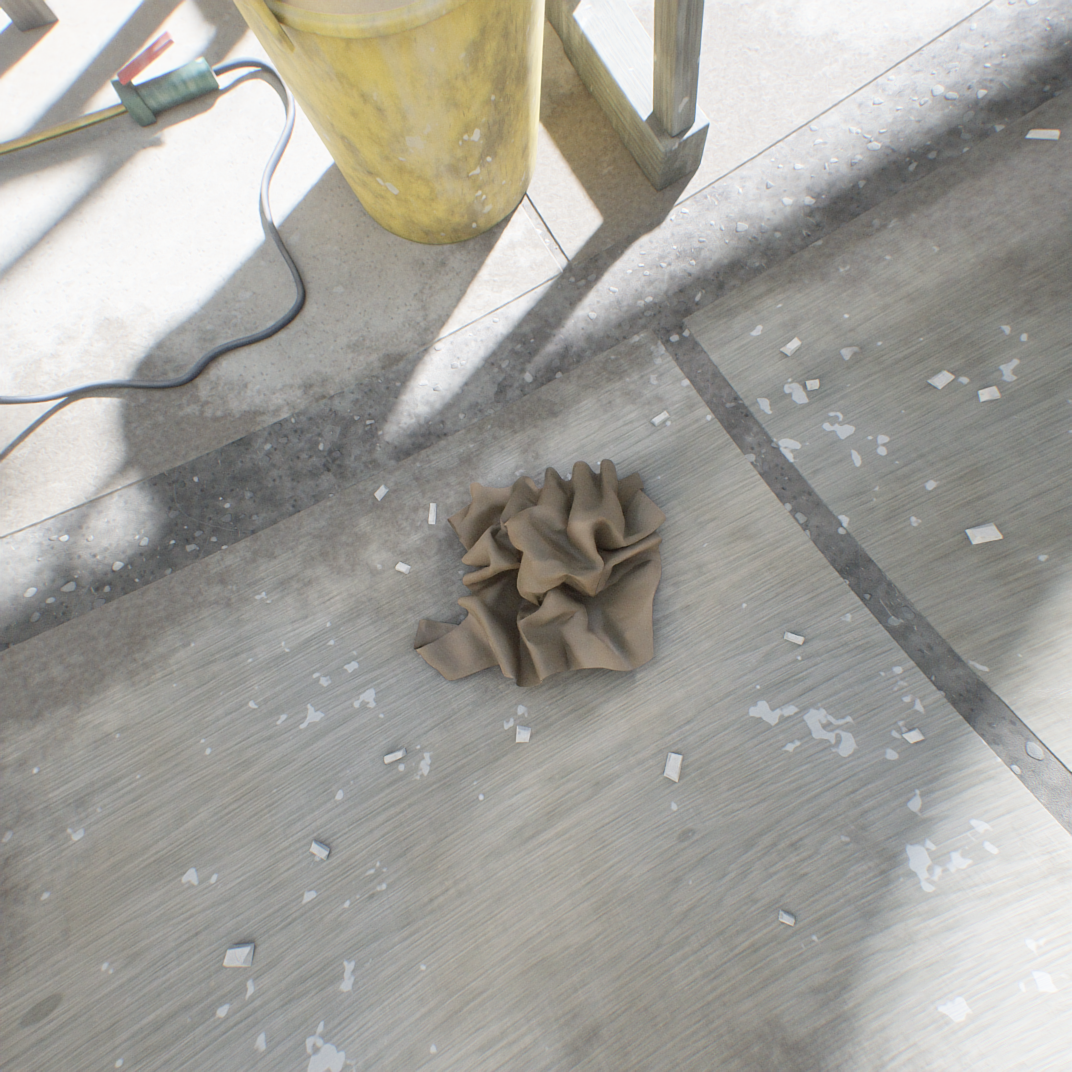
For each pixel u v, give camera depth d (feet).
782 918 1.664
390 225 2.439
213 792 1.918
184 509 2.228
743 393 2.137
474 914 1.743
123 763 1.975
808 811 1.736
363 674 1.975
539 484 2.115
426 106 1.901
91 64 2.858
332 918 1.782
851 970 1.637
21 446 2.356
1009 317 2.112
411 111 1.908
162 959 1.807
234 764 1.935
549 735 1.856
